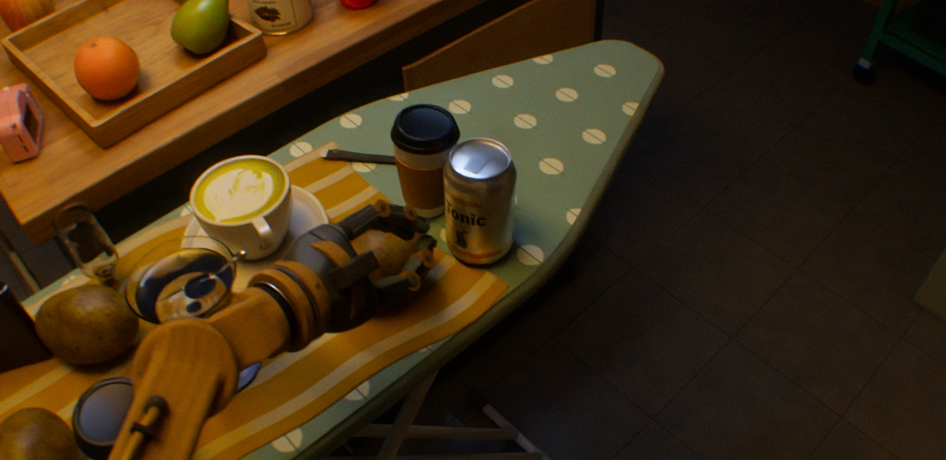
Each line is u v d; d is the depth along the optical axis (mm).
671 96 2307
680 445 1532
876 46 2207
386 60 1001
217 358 431
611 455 1527
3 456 534
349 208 789
